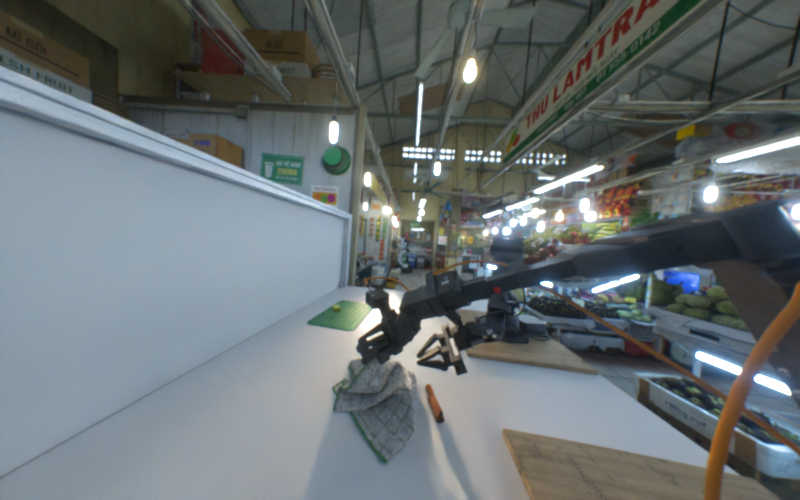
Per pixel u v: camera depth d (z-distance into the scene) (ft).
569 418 1.285
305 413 1.169
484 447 1.053
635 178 9.271
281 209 2.243
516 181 24.201
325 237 3.353
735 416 0.386
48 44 4.420
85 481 0.826
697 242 0.478
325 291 3.515
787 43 11.323
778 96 13.456
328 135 5.652
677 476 0.967
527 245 11.679
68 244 0.917
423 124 22.567
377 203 16.221
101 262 1.010
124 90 6.079
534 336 2.339
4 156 0.781
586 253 0.608
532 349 2.045
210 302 1.544
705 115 5.103
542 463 0.958
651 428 1.271
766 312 0.515
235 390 1.299
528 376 1.673
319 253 3.191
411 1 10.882
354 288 4.127
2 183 0.780
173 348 1.334
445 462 0.966
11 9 4.551
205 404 1.185
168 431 1.023
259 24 10.185
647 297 7.035
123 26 6.021
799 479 2.696
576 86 5.355
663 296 7.045
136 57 6.291
